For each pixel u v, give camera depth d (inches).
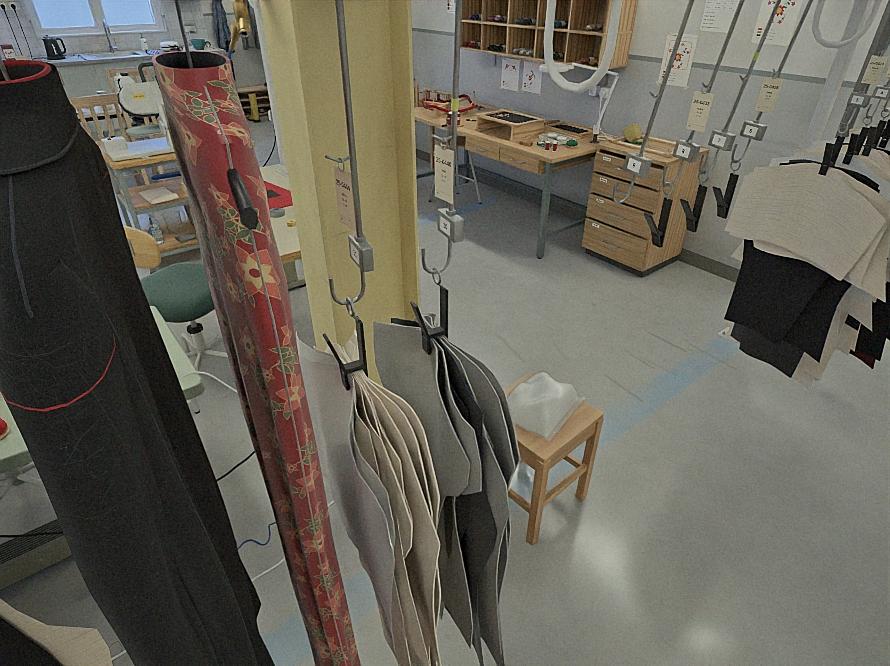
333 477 37.18
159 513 16.63
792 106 119.49
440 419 32.59
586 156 147.87
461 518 37.19
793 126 120.66
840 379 109.73
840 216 63.89
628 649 65.92
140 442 15.58
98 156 25.15
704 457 92.01
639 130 140.37
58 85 16.65
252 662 26.71
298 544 28.85
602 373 111.16
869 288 64.15
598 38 150.30
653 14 136.47
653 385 107.98
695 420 99.59
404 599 33.29
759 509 83.14
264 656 33.04
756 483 87.37
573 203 171.73
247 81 303.26
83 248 14.68
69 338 12.23
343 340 64.07
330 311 58.00
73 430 12.39
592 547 77.58
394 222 61.03
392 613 36.50
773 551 77.12
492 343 120.01
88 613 69.43
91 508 13.12
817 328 72.70
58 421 12.20
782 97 120.41
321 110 50.10
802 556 76.48
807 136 98.06
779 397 105.04
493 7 166.67
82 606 70.19
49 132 15.06
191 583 19.89
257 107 290.06
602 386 107.68
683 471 89.42
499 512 33.72
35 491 85.64
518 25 156.24
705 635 67.34
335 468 34.85
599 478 88.14
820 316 71.89
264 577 73.61
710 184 139.92
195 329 102.02
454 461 32.55
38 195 13.48
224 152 16.33
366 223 58.74
